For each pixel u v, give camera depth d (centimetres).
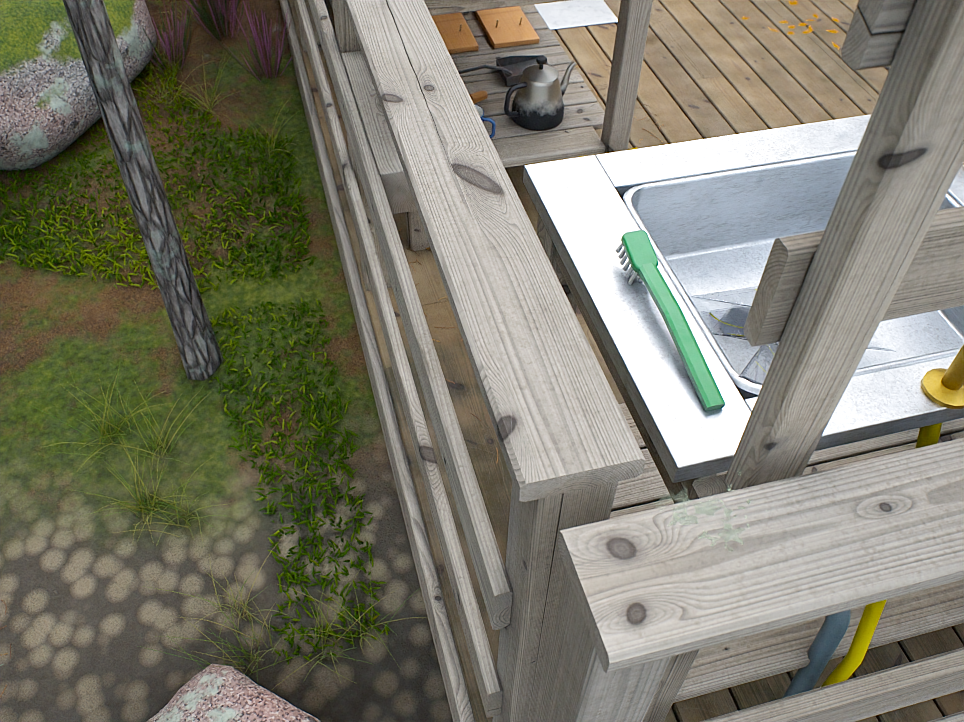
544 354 87.4
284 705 191.4
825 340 69.2
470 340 88.9
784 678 164.9
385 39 129.6
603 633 67.7
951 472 78.5
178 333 252.1
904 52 53.7
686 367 98.0
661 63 317.3
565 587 76.0
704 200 127.6
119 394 258.3
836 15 344.6
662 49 324.2
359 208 195.5
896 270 64.9
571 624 76.4
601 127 247.4
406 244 247.4
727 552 72.6
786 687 163.8
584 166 125.8
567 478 78.1
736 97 302.6
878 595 71.4
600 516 84.9
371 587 234.1
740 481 86.0
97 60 189.7
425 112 116.5
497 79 261.0
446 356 218.8
